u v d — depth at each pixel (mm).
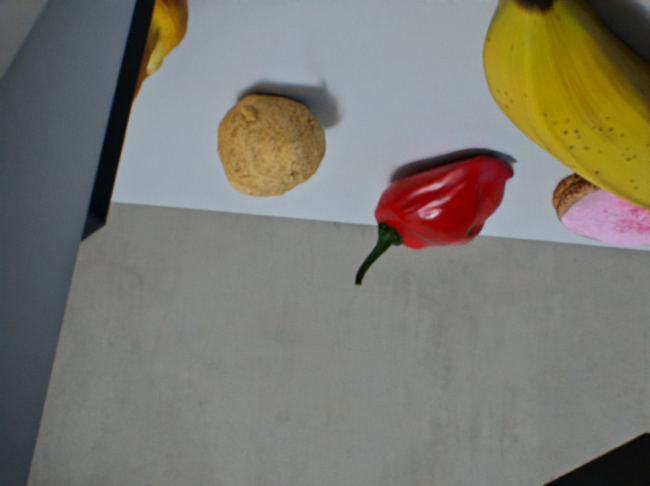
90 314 1109
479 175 417
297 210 477
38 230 51
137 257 1135
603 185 352
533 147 418
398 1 330
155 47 300
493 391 1167
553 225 487
